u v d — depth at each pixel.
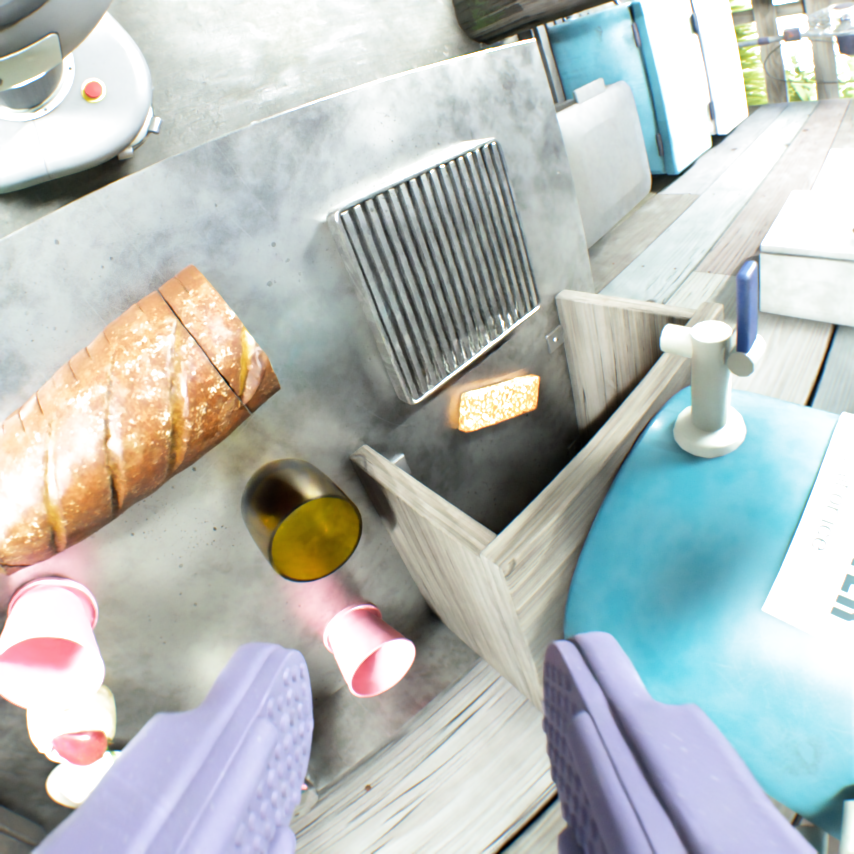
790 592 0.182
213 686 0.059
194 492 0.355
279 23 1.180
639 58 1.373
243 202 0.342
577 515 0.292
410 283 0.407
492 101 0.454
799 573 0.183
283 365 0.380
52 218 0.273
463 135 0.441
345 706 0.457
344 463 0.428
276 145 0.347
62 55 0.393
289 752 0.060
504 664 0.385
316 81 1.269
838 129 1.516
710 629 0.209
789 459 0.230
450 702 0.436
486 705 0.419
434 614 0.536
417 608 0.521
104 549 0.320
